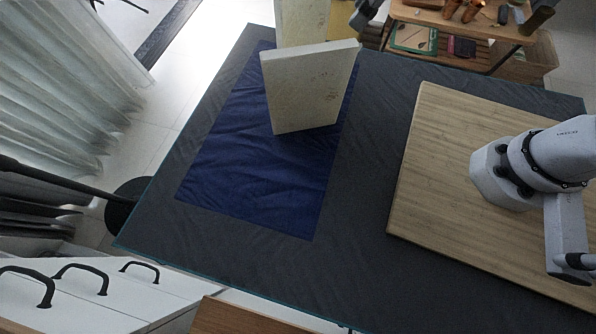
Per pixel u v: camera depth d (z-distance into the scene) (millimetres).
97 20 1056
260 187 453
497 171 412
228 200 441
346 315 369
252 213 432
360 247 413
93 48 1052
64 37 958
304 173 468
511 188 403
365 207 443
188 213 430
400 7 1249
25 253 860
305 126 499
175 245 406
